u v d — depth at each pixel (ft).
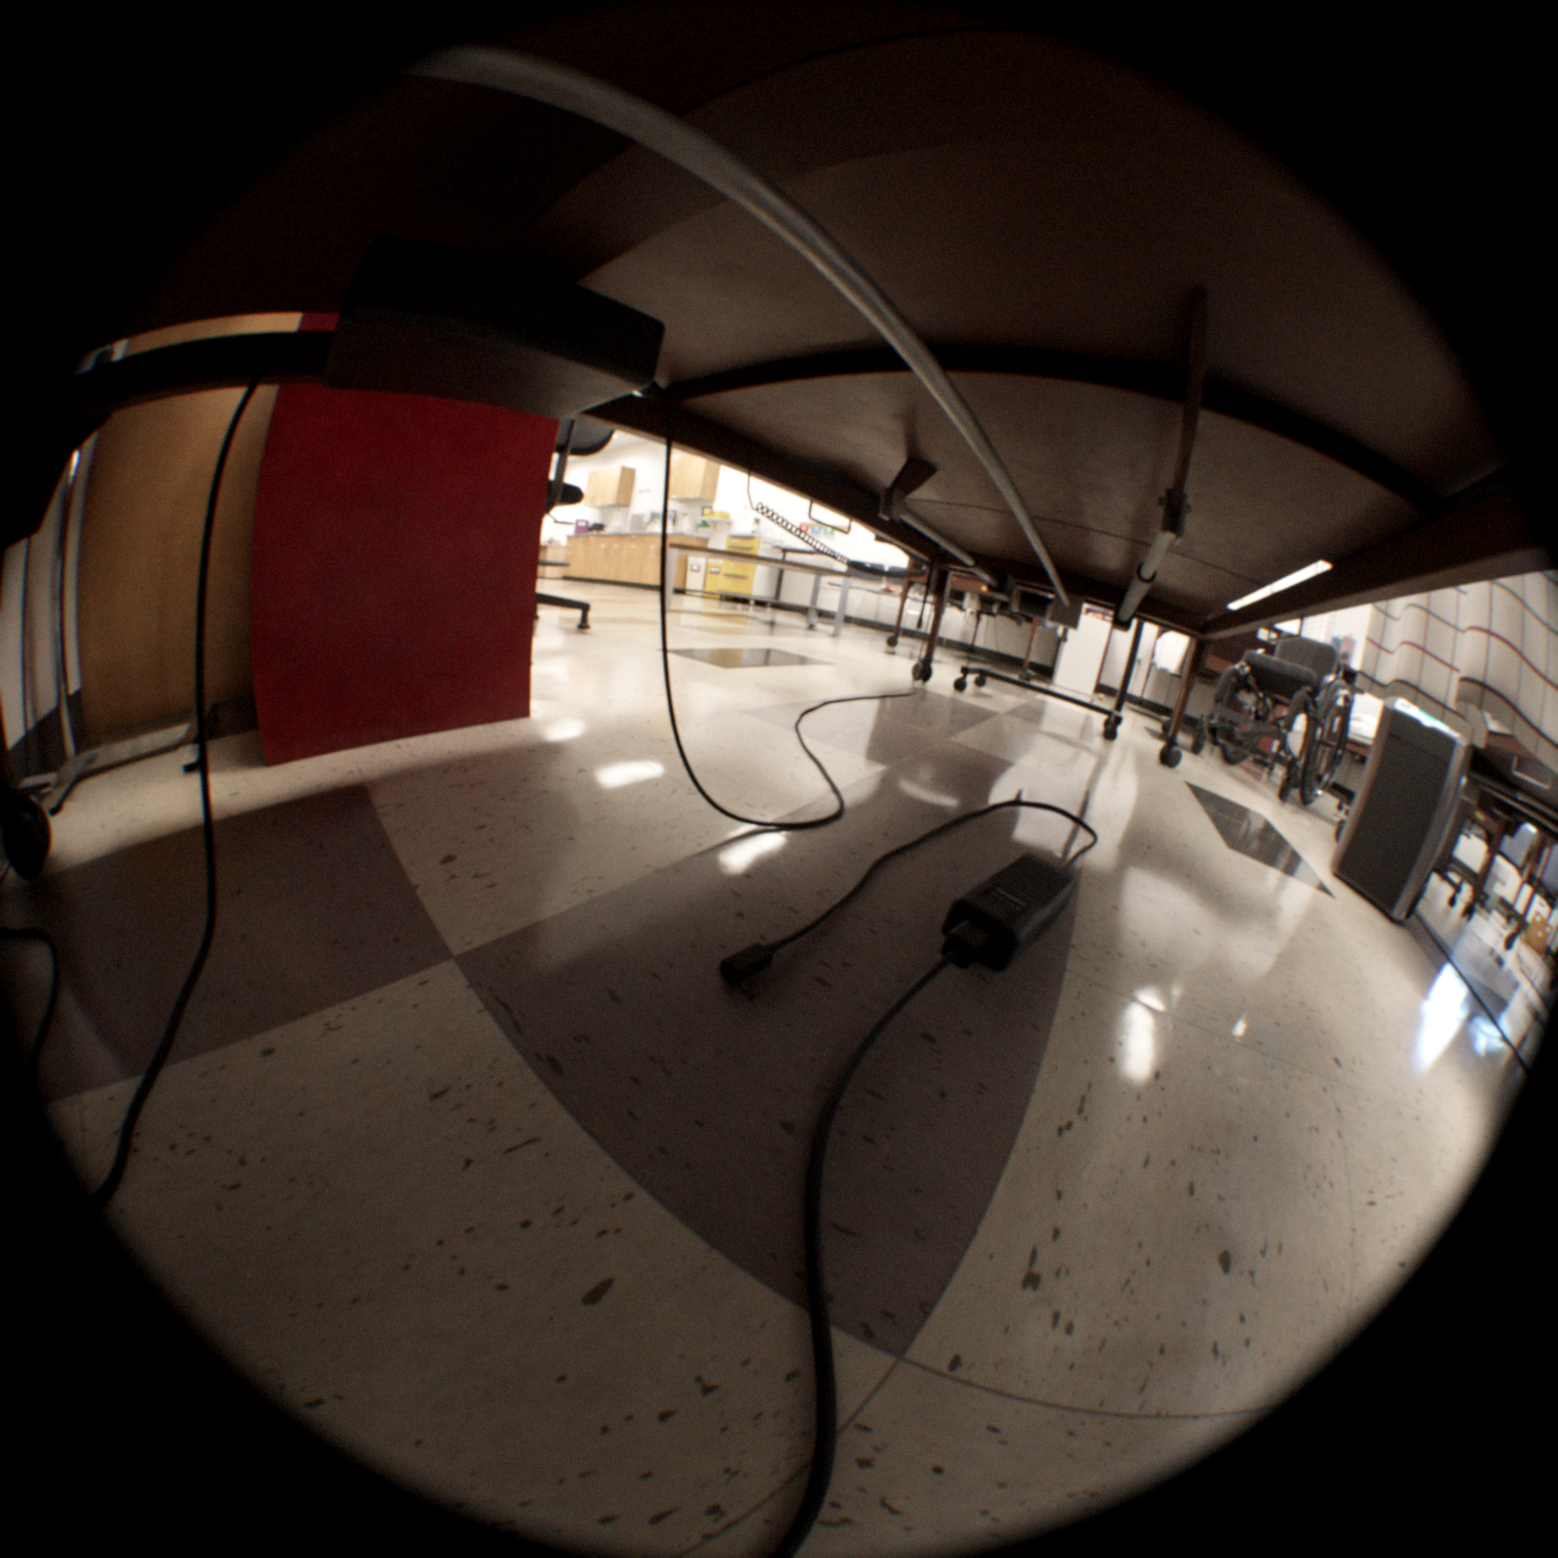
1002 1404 0.179
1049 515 2.462
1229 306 0.330
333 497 1.084
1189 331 0.486
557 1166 0.488
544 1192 0.445
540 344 0.626
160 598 1.052
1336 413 0.356
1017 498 1.393
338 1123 0.398
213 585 1.360
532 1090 0.593
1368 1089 0.431
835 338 1.108
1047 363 0.890
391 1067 0.530
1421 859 1.136
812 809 1.744
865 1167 0.568
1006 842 1.735
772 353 1.272
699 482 20.361
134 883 0.477
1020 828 1.886
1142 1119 0.611
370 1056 0.529
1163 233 0.258
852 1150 0.596
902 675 5.878
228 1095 0.309
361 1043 0.542
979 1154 0.587
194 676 1.417
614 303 0.676
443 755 1.623
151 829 0.656
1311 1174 0.324
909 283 0.743
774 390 1.464
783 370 1.365
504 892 1.015
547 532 29.864
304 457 0.913
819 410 1.608
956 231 0.504
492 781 1.511
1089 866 1.637
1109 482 1.461
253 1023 0.451
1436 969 0.768
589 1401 0.182
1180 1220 0.383
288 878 0.801
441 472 1.387
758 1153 0.577
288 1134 0.331
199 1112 0.242
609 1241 0.405
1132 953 1.129
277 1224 0.196
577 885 1.105
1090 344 0.738
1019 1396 0.184
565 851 1.227
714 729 2.453
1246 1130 0.511
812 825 1.625
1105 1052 0.788
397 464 1.228
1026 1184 0.524
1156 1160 0.516
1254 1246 0.256
